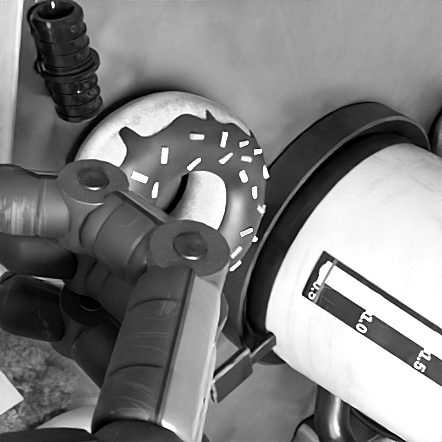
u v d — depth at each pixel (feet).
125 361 0.395
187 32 0.970
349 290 1.179
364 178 1.241
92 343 0.569
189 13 0.956
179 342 0.405
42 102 0.863
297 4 1.101
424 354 1.112
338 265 1.192
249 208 1.056
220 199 1.050
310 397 1.970
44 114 0.874
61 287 0.591
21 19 0.731
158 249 0.458
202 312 0.430
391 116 1.337
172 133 0.891
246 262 1.256
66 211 0.489
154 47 0.943
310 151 1.251
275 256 1.261
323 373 1.279
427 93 1.549
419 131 1.448
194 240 0.468
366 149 1.292
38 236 0.538
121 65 0.919
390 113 1.352
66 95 0.814
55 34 0.762
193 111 0.921
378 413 1.232
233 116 0.998
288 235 1.248
